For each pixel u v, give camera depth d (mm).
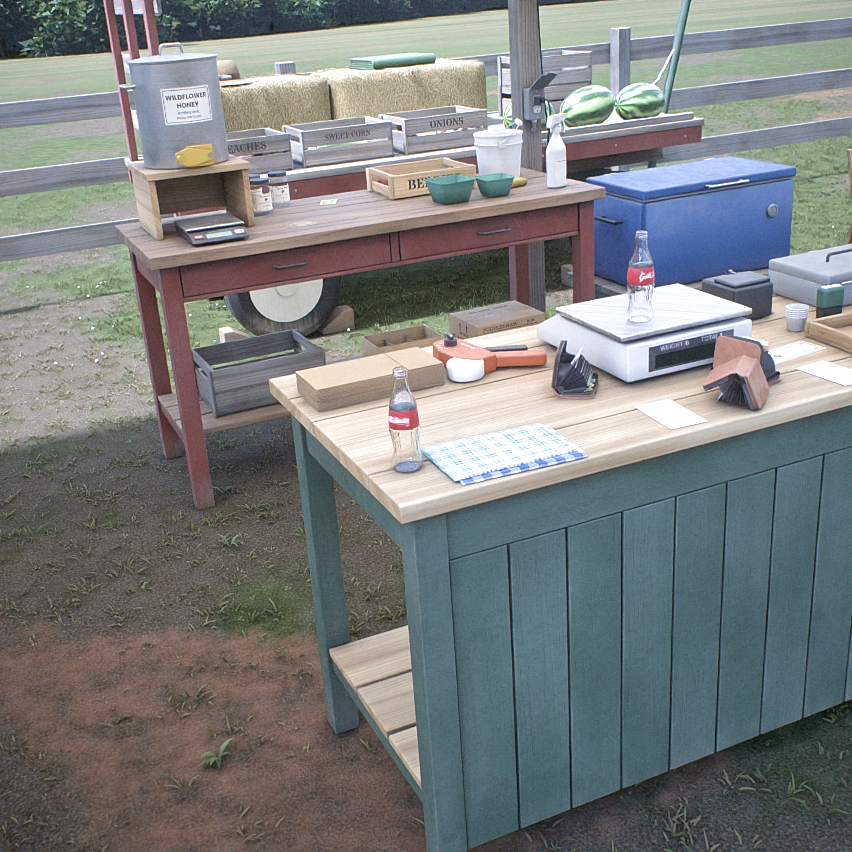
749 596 2138
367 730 2549
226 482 3898
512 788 2039
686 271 4329
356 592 3132
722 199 4288
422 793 2007
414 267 6648
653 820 2221
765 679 2239
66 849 2254
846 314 2317
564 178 3971
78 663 2888
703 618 2105
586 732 2073
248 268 3509
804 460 2081
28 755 2546
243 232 3486
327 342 5357
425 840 2211
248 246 3447
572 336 2235
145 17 4707
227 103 5575
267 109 5675
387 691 2283
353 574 3229
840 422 2084
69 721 2656
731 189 4299
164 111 3470
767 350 2042
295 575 3246
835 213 7264
